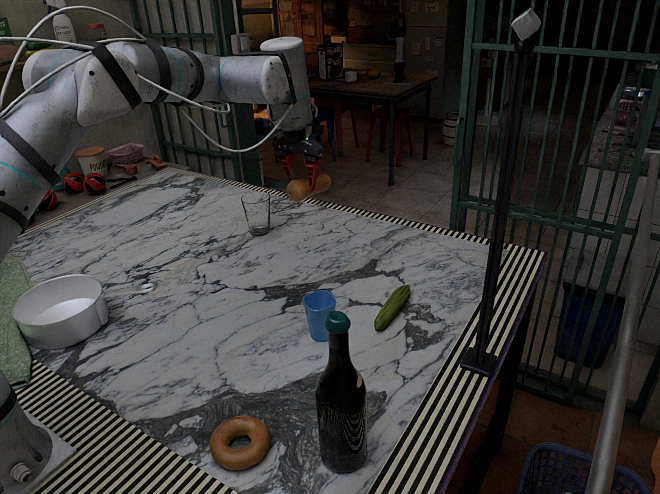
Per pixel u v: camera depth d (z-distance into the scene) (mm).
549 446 1463
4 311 1199
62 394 953
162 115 2567
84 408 920
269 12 2445
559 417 1874
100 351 1062
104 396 945
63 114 660
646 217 797
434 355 1009
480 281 1235
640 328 2182
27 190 636
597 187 1487
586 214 2097
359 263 1335
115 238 1527
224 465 779
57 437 848
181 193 1818
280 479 775
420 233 1468
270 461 805
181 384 967
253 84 990
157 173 2018
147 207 1722
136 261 1396
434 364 987
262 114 6073
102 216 1674
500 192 783
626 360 515
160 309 1190
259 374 984
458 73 5466
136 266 1372
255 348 1053
